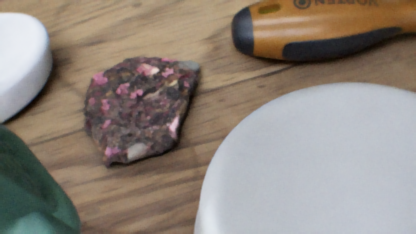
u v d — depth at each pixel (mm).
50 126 433
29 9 478
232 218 276
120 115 423
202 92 448
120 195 411
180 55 462
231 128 436
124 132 418
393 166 289
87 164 421
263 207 278
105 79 435
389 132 297
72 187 413
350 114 300
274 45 441
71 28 471
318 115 300
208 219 277
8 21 430
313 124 298
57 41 465
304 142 293
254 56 463
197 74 455
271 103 304
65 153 424
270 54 445
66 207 152
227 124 437
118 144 415
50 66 434
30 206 144
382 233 274
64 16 475
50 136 429
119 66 445
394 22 451
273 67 459
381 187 284
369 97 305
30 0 482
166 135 417
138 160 423
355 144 293
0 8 478
